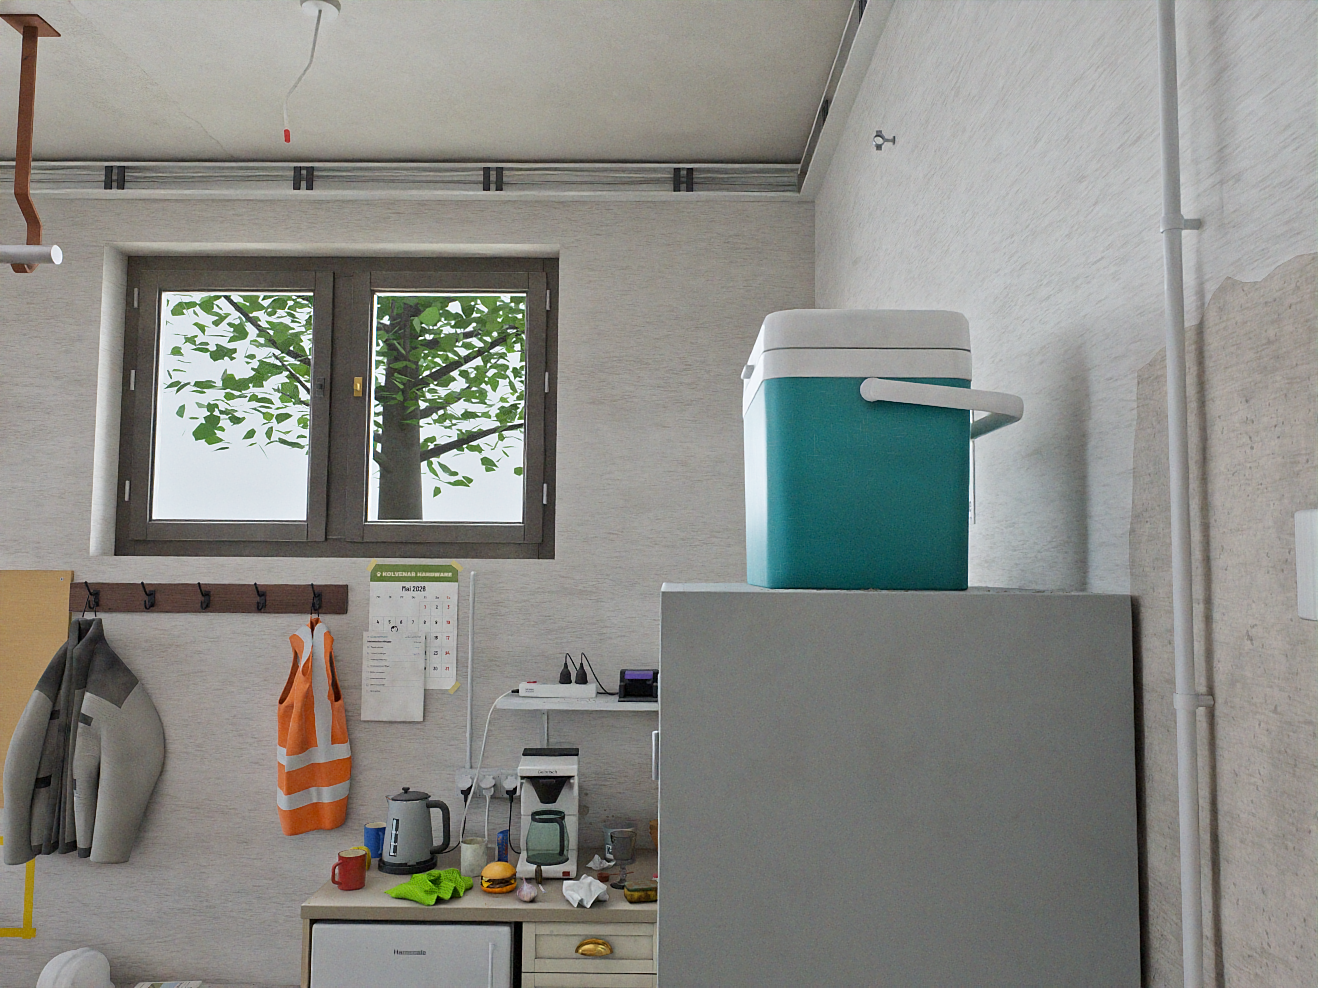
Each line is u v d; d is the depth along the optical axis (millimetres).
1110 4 1150
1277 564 824
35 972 3340
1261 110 854
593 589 3409
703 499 3427
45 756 3253
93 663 3306
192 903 3350
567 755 3181
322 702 3313
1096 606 1060
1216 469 917
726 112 3114
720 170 3495
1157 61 1037
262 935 3340
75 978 3113
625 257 3489
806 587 1185
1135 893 1038
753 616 1063
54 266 3510
